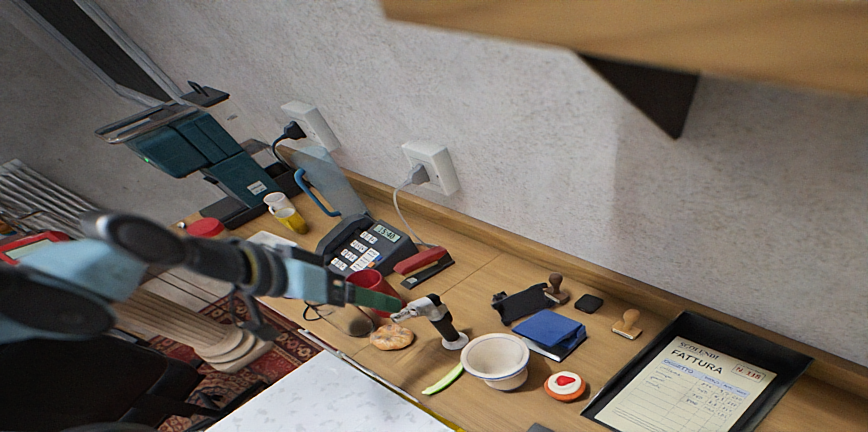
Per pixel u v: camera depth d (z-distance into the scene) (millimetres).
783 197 353
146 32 794
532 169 508
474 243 746
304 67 592
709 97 314
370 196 851
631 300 624
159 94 1089
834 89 118
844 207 331
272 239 812
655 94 280
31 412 837
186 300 2058
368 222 708
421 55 443
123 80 1164
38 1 971
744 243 423
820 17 106
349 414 544
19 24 1279
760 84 287
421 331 650
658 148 380
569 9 140
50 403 861
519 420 550
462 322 651
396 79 501
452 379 583
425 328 653
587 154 435
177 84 957
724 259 460
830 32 108
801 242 383
